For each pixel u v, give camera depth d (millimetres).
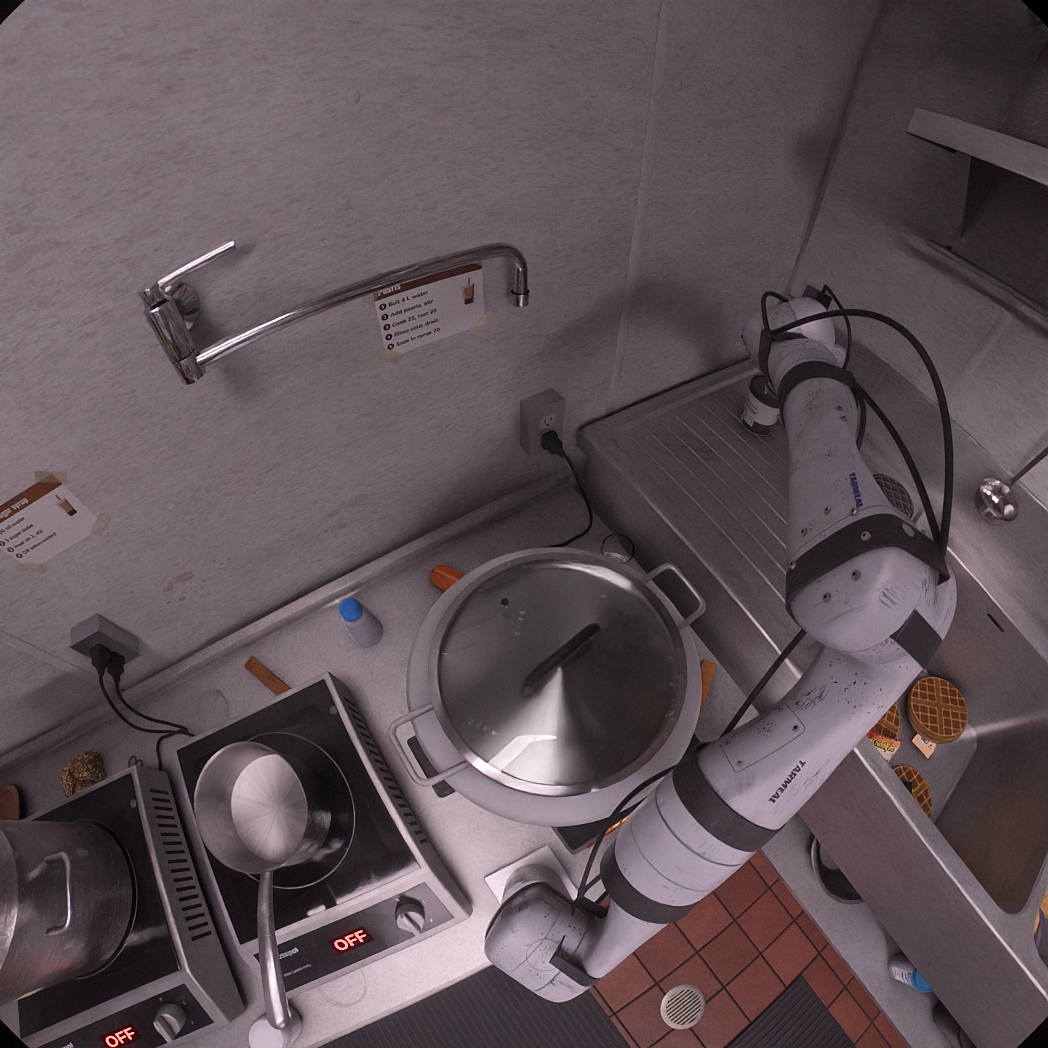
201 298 371
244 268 379
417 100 337
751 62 439
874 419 892
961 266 564
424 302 544
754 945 941
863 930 793
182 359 350
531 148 441
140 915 396
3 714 508
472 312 597
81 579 481
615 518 959
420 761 576
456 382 682
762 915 995
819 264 848
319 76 274
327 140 326
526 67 353
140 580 559
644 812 270
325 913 445
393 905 470
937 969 455
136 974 348
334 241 418
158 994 343
